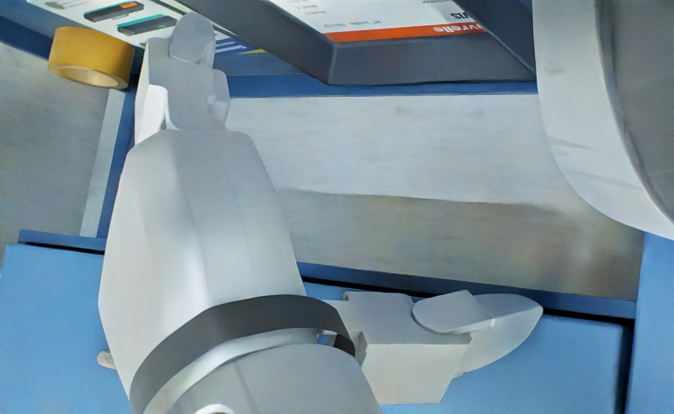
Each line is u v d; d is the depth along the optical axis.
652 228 0.233
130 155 0.251
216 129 0.263
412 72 0.880
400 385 0.257
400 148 1.033
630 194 0.223
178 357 0.205
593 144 0.227
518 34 0.747
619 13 0.216
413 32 0.854
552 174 0.923
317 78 0.920
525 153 0.945
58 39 1.052
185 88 0.272
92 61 1.039
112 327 0.261
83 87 1.298
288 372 0.198
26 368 0.519
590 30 0.223
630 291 0.854
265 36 0.845
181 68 0.282
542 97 0.243
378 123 1.057
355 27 0.867
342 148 1.079
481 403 0.362
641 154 0.211
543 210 0.920
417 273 0.986
